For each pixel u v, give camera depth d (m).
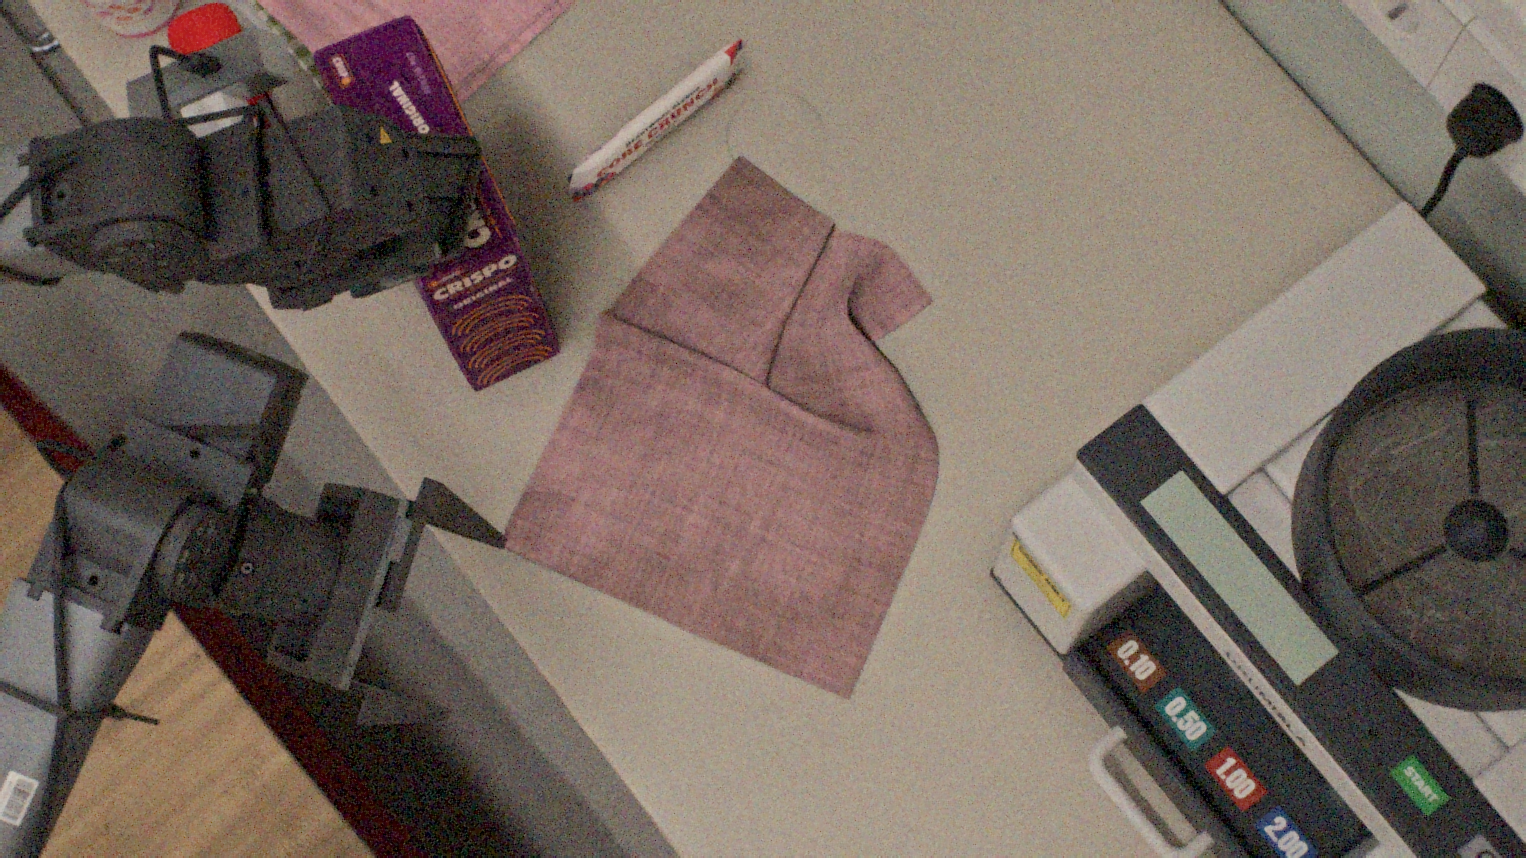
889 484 1.527
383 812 2.101
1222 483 1.324
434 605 2.291
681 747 1.485
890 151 1.592
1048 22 1.615
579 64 1.614
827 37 1.616
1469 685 1.240
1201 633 1.474
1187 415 1.335
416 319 1.566
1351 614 1.261
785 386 1.547
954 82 1.605
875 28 1.617
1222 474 1.325
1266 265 1.565
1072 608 1.370
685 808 1.475
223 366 1.159
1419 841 1.268
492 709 2.262
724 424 1.541
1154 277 1.564
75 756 1.096
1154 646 1.473
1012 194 1.582
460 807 2.237
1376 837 1.315
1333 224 1.572
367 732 2.258
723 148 1.595
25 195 1.133
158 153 1.124
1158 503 1.321
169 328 2.373
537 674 2.270
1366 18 1.387
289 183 1.160
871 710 1.489
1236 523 1.317
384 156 1.174
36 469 1.607
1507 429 1.334
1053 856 1.463
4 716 1.080
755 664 1.499
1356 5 1.388
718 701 1.493
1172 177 1.583
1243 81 1.601
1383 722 1.286
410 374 1.556
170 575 1.091
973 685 1.492
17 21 1.913
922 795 1.474
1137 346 1.551
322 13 1.607
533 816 2.234
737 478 1.531
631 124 1.555
